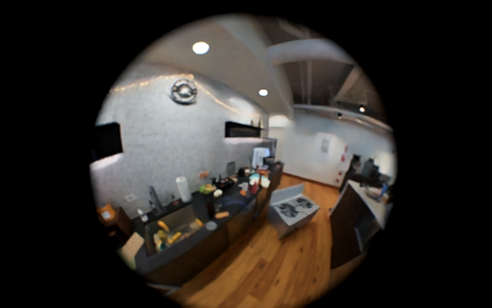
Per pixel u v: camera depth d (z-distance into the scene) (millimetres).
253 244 1047
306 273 424
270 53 494
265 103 1688
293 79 1460
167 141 652
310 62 585
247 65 558
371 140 920
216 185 1137
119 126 210
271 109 2058
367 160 1181
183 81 517
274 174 1703
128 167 356
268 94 1233
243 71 667
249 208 1015
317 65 659
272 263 711
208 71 609
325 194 2114
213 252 632
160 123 540
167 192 732
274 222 1269
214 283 416
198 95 744
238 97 1248
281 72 1017
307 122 2521
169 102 531
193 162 962
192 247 390
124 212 269
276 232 1238
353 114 892
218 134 1168
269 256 826
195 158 973
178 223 721
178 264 288
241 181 1405
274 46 398
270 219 1406
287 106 1640
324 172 2534
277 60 566
